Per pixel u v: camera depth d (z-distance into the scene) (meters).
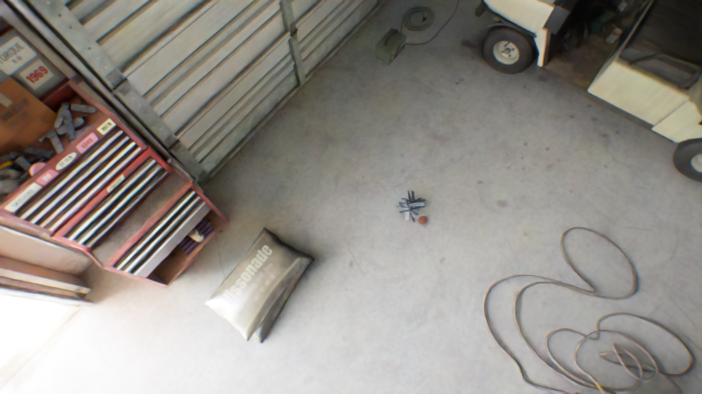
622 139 3.101
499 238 2.807
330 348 2.545
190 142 2.672
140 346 2.582
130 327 2.632
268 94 3.118
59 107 1.734
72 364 2.550
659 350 2.485
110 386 2.491
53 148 1.658
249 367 2.513
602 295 2.630
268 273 2.512
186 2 2.013
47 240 2.367
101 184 1.786
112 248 2.004
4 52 1.485
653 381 2.417
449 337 2.551
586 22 3.032
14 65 1.535
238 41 2.489
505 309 2.611
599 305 2.604
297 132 3.212
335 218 2.903
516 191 2.949
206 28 2.219
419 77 3.402
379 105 3.296
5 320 2.674
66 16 1.552
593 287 2.636
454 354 2.510
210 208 2.480
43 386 2.502
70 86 1.705
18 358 2.573
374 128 3.207
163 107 2.295
